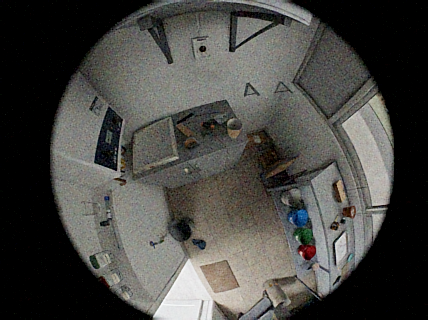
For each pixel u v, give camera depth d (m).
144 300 0.160
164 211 1.135
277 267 0.992
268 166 1.373
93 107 0.251
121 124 0.473
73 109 0.142
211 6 0.109
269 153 1.579
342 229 0.439
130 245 0.447
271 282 0.844
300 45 0.426
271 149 1.605
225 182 1.440
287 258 1.033
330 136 0.648
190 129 0.756
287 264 0.994
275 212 1.294
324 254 0.753
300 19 0.089
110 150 0.344
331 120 0.600
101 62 0.202
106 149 0.334
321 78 0.528
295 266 0.870
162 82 0.528
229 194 1.387
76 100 0.148
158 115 0.760
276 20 0.133
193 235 1.196
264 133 1.701
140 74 0.407
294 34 0.344
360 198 0.417
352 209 0.420
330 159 0.705
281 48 0.472
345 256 0.322
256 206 1.330
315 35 0.299
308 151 0.965
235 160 1.103
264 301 0.673
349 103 0.385
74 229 0.142
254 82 0.771
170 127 0.712
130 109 0.575
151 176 0.703
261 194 1.383
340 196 0.499
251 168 1.504
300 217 1.076
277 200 1.220
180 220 1.223
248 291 0.854
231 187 1.418
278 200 1.219
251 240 1.173
